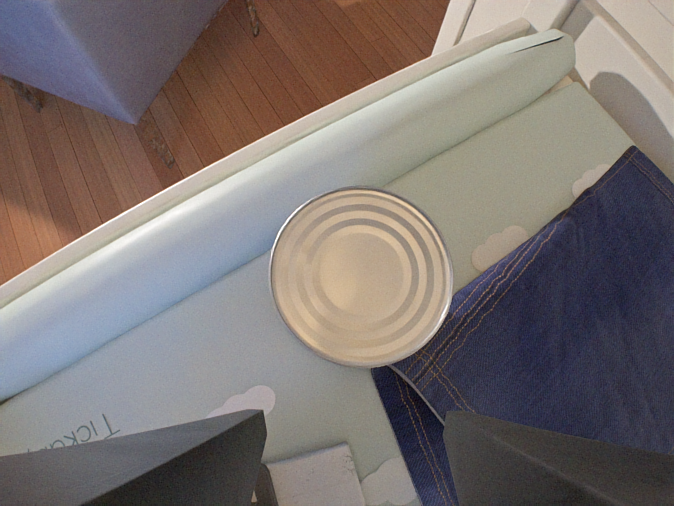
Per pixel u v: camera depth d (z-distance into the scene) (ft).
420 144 0.943
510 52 1.006
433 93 0.956
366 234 0.572
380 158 0.917
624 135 1.066
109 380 0.841
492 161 1.023
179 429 0.256
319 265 0.557
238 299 0.903
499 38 1.179
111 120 4.492
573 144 1.051
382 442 0.825
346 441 0.823
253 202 0.860
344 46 4.871
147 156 4.361
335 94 4.652
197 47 4.825
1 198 4.174
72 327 0.784
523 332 0.841
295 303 0.541
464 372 0.799
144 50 3.026
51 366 0.804
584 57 1.144
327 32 4.934
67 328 0.781
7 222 4.092
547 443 0.210
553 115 1.075
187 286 0.864
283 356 0.871
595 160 1.039
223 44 4.844
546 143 1.047
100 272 0.807
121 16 2.631
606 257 0.929
